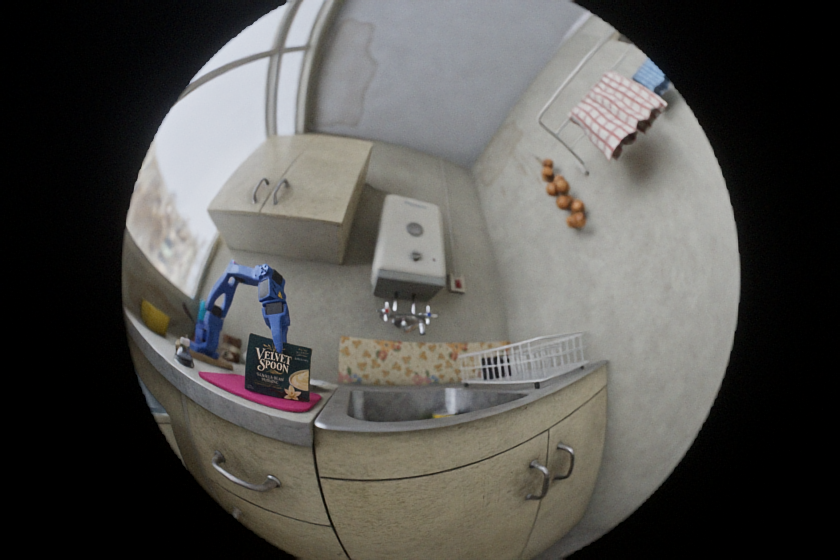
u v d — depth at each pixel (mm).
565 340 619
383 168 1138
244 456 75
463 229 1145
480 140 1326
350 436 161
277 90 426
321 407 220
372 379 616
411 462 167
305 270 687
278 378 197
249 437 98
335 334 638
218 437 64
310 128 1062
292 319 590
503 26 361
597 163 494
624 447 199
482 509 140
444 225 1096
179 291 245
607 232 491
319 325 627
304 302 636
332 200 559
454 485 162
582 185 587
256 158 497
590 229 565
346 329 663
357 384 590
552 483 185
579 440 257
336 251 666
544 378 354
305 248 631
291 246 610
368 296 752
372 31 427
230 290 286
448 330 821
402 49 610
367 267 804
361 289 753
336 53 531
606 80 164
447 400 578
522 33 376
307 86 664
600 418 312
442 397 583
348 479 130
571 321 612
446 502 142
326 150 657
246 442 91
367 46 543
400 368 673
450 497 148
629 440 199
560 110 613
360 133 1218
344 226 610
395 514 112
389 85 875
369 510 106
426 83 882
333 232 570
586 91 404
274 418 122
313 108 906
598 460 239
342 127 1135
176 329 205
